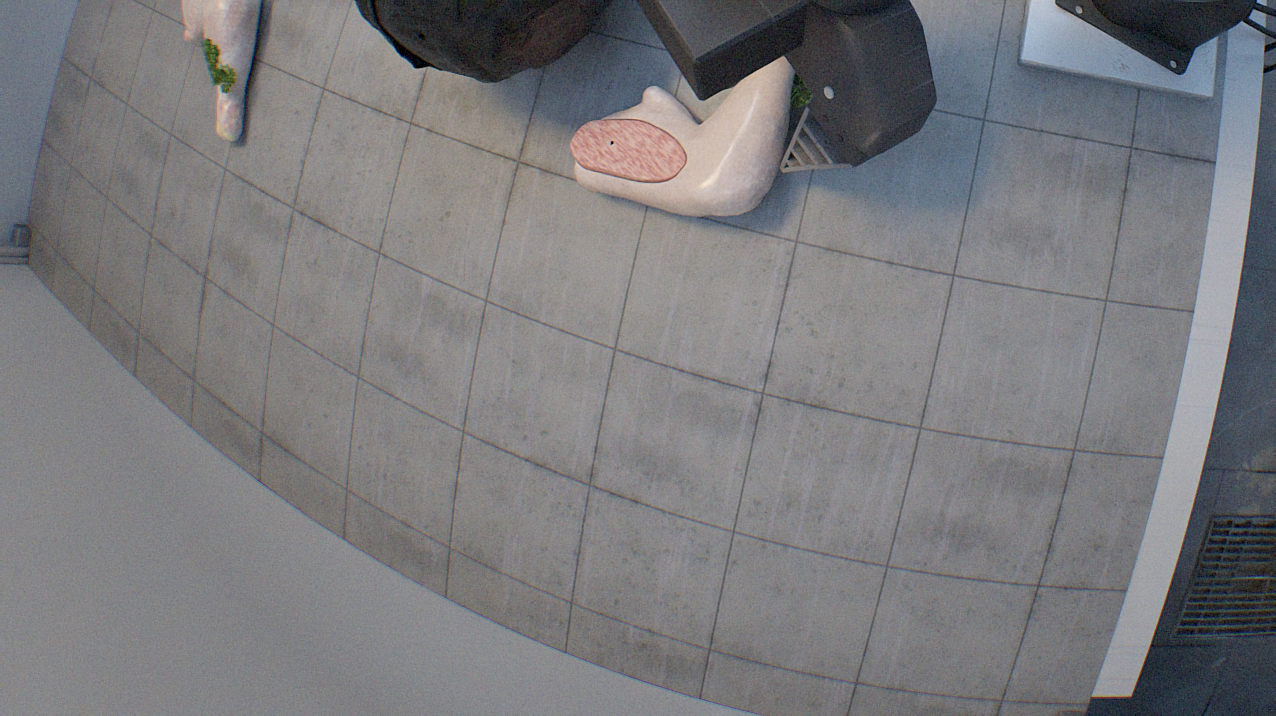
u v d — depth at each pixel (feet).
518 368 1.195
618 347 1.219
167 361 1.110
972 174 1.331
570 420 1.169
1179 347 1.226
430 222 1.277
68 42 1.362
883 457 1.167
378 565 1.006
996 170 1.333
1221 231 1.303
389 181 1.298
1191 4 1.161
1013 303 1.257
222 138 1.257
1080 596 1.070
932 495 1.144
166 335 1.132
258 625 0.634
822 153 1.096
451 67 1.060
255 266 1.216
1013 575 1.089
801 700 0.991
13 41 1.138
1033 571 1.091
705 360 1.218
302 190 1.281
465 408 1.161
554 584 1.052
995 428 1.184
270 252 1.230
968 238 1.294
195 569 0.657
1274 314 3.804
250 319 1.175
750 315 1.246
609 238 1.283
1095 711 2.988
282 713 0.488
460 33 0.968
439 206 1.288
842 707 0.987
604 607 1.043
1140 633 1.043
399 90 1.359
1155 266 1.276
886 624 1.055
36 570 0.398
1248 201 1.320
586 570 1.068
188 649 0.485
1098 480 1.148
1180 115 1.365
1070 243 1.291
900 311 1.253
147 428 0.934
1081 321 1.246
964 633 1.048
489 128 1.341
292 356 1.160
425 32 0.967
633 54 1.393
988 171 1.332
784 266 1.275
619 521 1.108
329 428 1.116
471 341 1.206
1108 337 1.236
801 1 0.768
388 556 1.031
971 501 1.139
